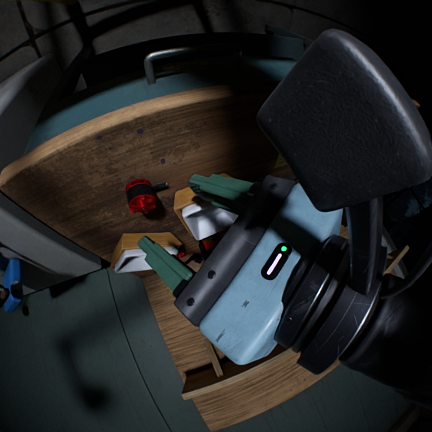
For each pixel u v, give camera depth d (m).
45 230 0.324
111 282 0.638
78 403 0.394
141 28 0.544
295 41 0.556
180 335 0.539
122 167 0.196
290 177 0.371
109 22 0.457
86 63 0.404
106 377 0.470
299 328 0.060
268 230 0.091
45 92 0.395
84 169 0.172
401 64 0.994
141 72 0.216
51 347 0.492
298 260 0.075
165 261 0.128
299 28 0.706
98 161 0.173
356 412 0.357
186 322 0.559
